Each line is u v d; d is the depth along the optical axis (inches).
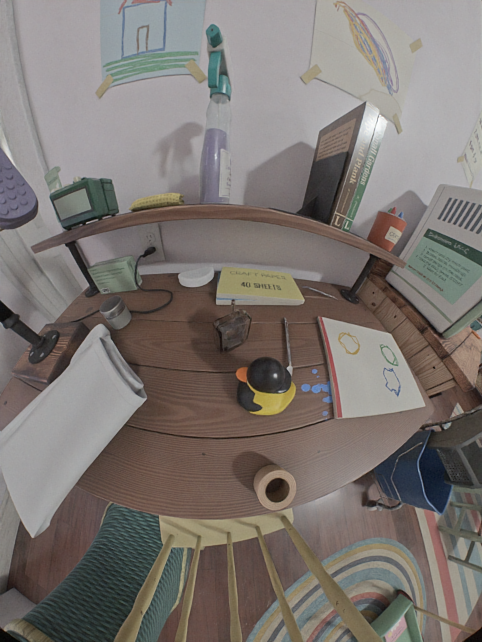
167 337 8.57
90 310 9.15
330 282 17.76
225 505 2.69
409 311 9.91
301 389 6.88
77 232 4.90
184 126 5.04
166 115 4.10
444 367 5.44
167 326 9.22
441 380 5.45
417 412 4.64
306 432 5.12
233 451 4.48
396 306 11.93
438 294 6.78
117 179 6.80
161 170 7.38
